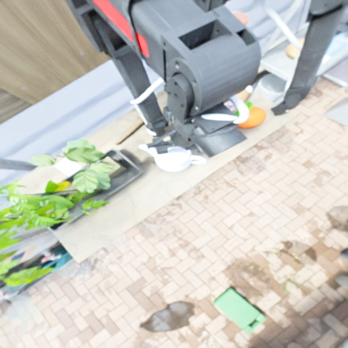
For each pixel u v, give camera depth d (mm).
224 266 1153
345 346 758
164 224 1262
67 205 304
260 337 1039
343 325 1014
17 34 251
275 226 1188
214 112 146
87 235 471
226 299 1074
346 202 1184
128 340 1096
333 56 626
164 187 486
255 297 1091
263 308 1072
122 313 1138
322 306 1047
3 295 697
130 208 479
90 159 286
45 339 1142
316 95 1413
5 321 1194
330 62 647
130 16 104
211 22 90
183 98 109
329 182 1229
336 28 257
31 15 242
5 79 295
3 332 1178
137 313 1131
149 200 480
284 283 1097
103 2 122
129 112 562
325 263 1103
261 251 1154
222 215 1239
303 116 1376
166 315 1110
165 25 95
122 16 112
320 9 232
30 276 272
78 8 152
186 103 111
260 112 415
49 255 721
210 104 114
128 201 485
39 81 333
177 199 1298
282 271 1114
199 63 87
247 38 91
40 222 261
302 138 1330
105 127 556
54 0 242
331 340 1001
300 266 1112
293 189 1239
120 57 215
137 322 1118
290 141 1335
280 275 1110
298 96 396
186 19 95
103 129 555
